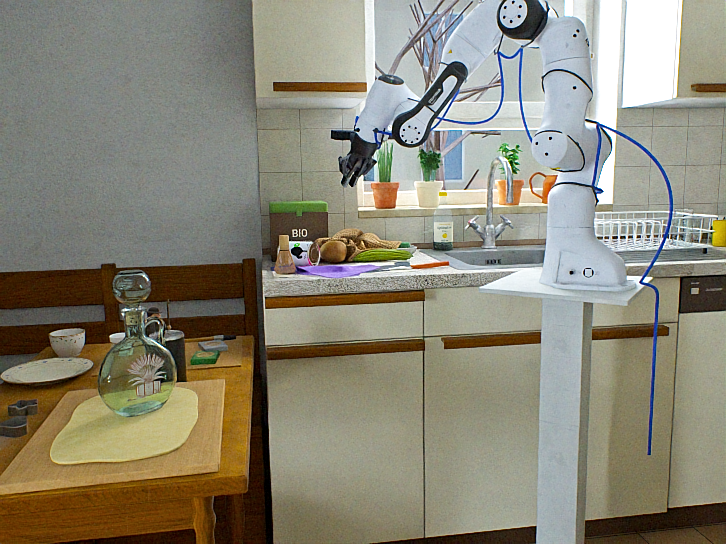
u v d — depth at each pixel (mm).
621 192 2483
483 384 1888
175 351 1380
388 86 1704
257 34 1876
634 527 2123
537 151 1473
